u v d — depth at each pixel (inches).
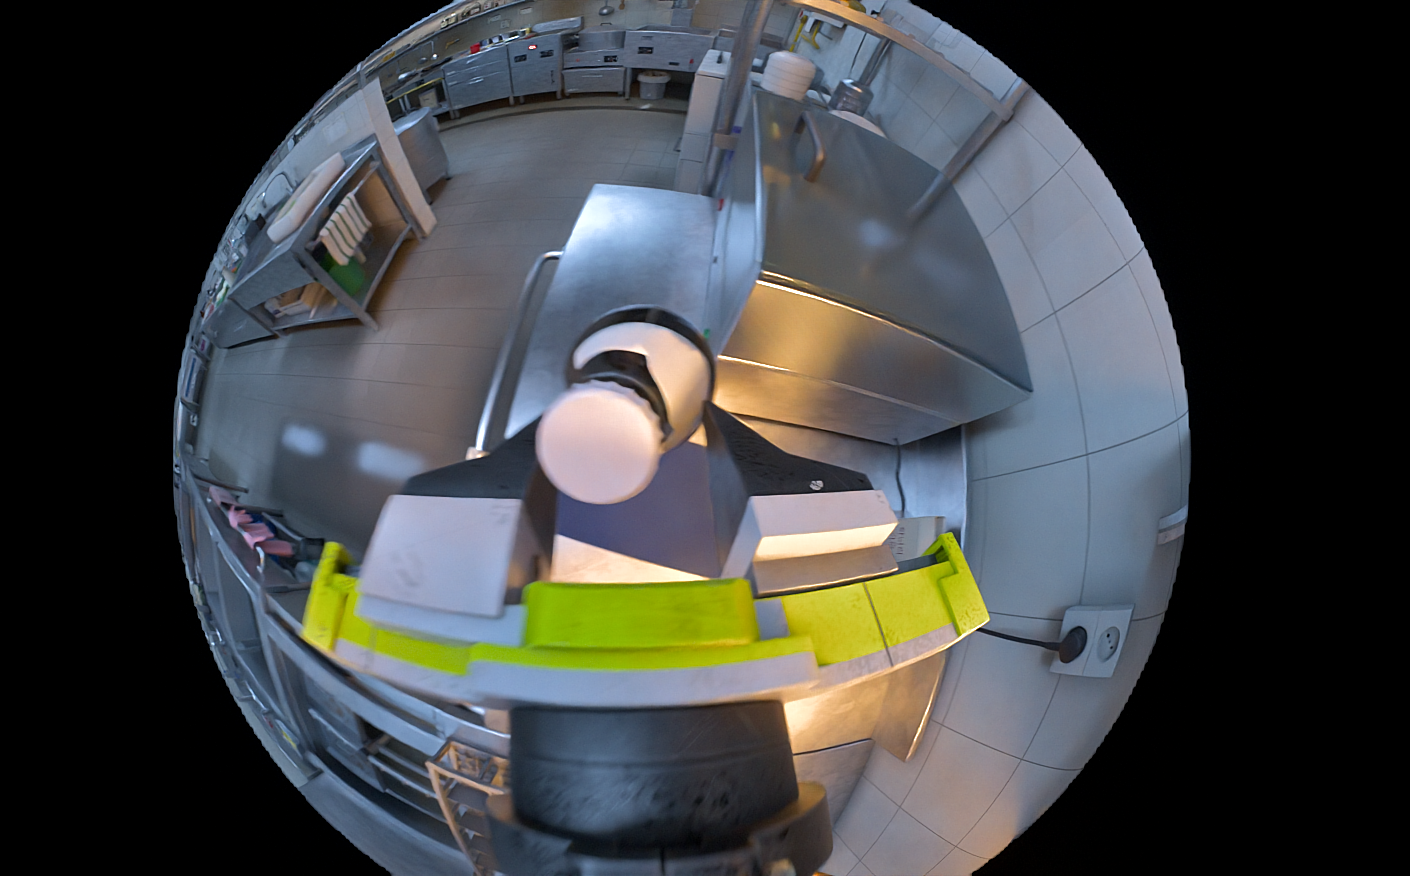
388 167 31.85
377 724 13.31
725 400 18.39
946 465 18.86
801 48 40.50
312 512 42.66
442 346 52.38
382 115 19.00
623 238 22.18
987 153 10.31
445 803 10.06
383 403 49.08
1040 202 7.71
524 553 2.93
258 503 38.34
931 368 11.12
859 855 10.47
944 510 18.45
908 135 19.01
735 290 11.64
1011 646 10.61
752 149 11.11
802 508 3.10
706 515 19.41
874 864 8.24
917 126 17.02
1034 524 11.52
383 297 52.28
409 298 53.03
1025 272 11.41
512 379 53.00
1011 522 13.30
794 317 10.29
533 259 57.38
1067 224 6.21
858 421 18.22
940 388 12.38
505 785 14.32
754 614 2.04
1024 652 9.49
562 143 65.33
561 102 70.80
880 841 10.10
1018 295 12.50
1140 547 3.41
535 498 3.39
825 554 3.22
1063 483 9.80
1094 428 7.71
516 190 60.52
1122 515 5.24
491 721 15.49
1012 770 5.25
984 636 12.93
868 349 11.11
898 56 12.43
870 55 17.42
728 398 18.05
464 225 57.40
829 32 23.80
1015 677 9.31
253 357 42.45
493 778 12.53
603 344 4.54
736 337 12.12
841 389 14.75
